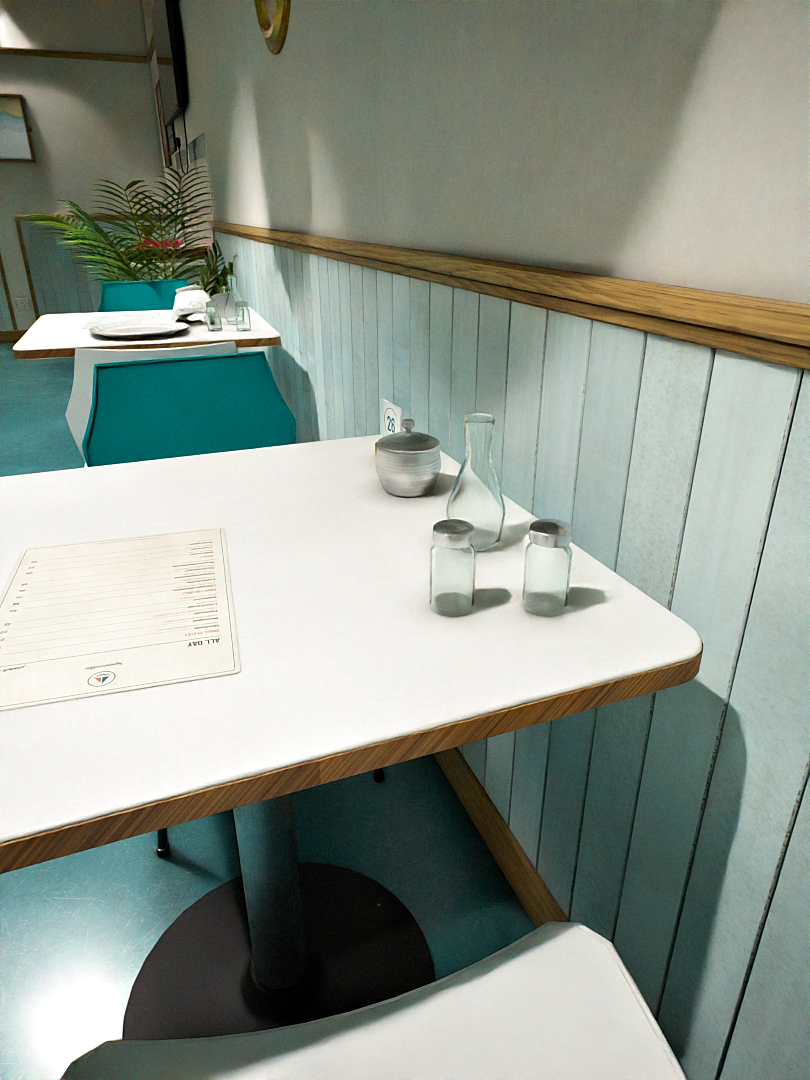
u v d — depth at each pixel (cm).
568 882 106.6
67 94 573.9
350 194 155.8
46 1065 100.1
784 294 57.4
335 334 181.6
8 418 403.8
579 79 77.4
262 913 97.0
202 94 338.8
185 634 62.3
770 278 58.4
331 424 199.6
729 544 66.1
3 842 42.5
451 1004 62.2
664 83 66.1
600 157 76.0
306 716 52.4
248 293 297.8
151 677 56.6
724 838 72.8
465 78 100.7
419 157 119.1
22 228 597.2
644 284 69.9
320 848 133.5
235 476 99.1
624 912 93.1
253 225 267.8
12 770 47.5
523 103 88.1
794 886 65.0
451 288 113.6
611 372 78.6
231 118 276.9
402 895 124.4
